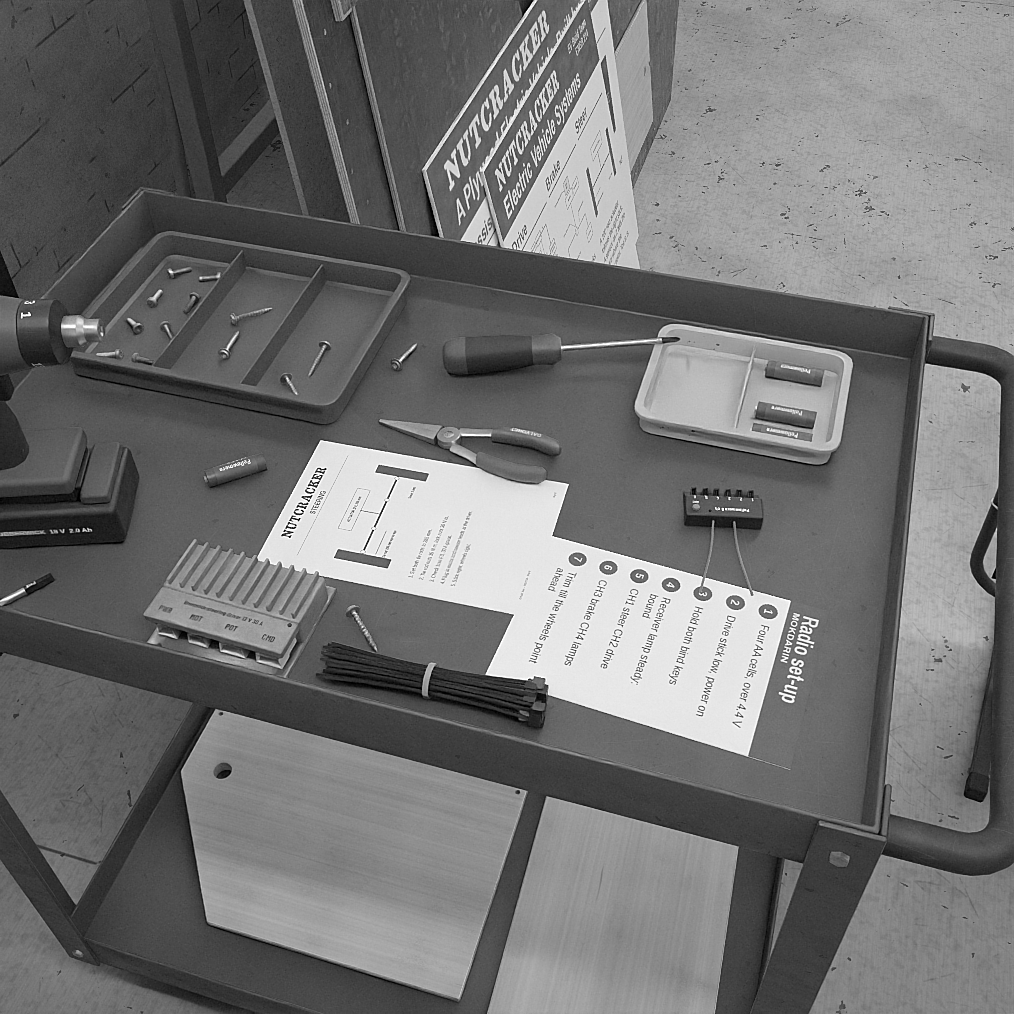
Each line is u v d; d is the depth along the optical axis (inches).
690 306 42.76
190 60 67.40
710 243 100.49
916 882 60.84
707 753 30.81
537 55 74.31
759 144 111.46
